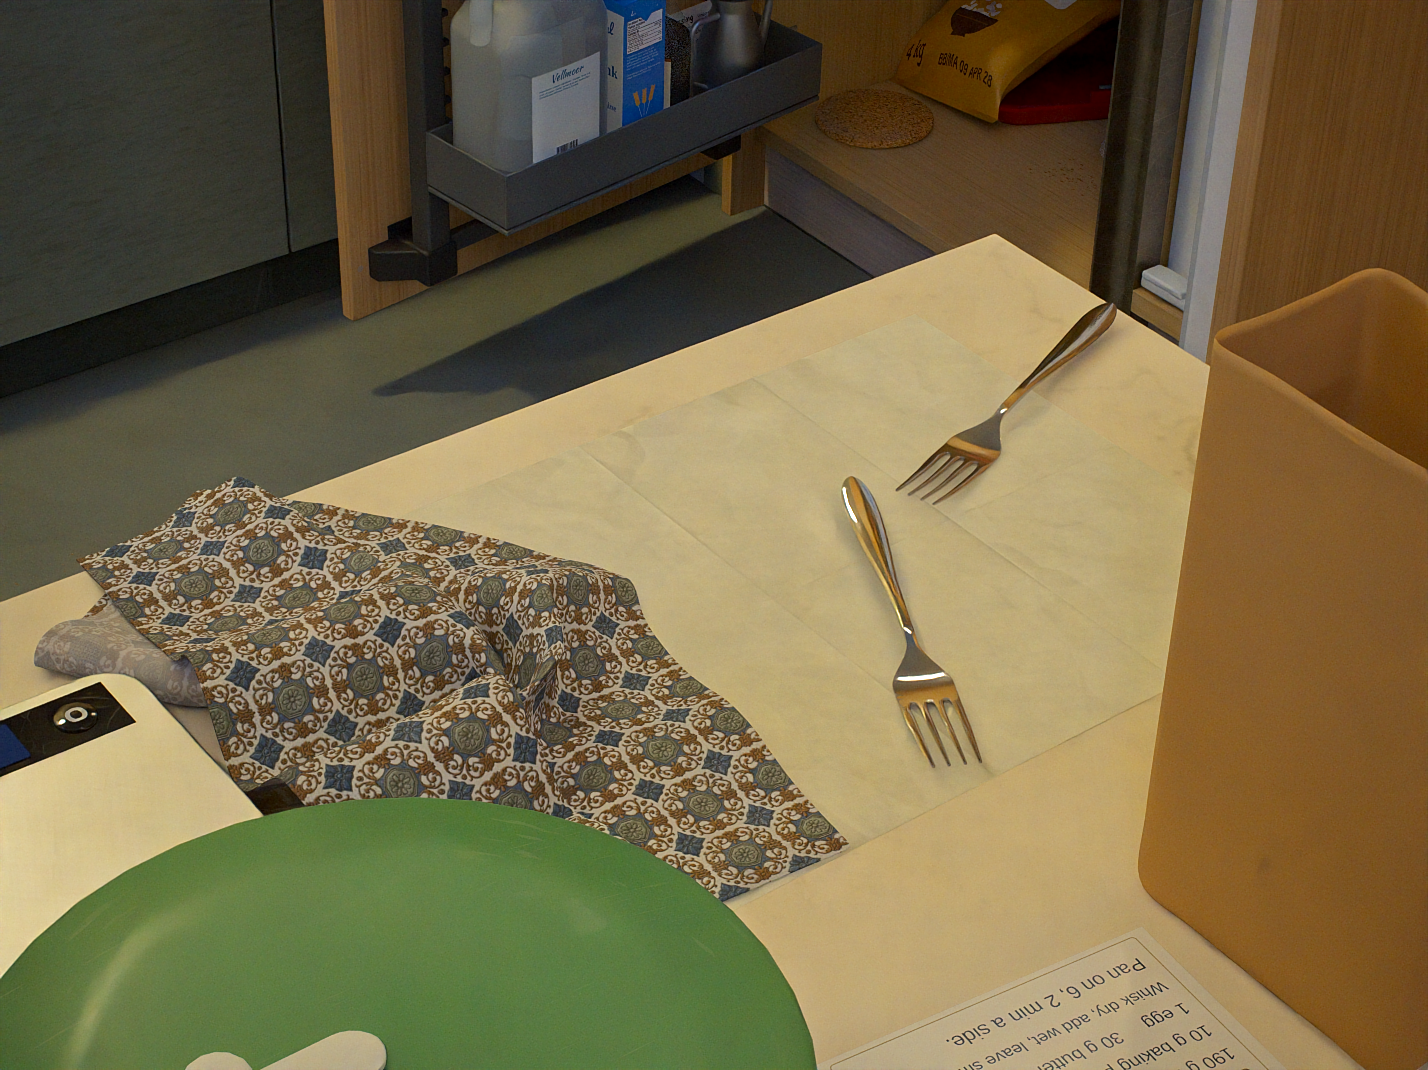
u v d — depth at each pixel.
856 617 1.244
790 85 3.058
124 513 2.887
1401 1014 1.002
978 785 1.154
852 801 1.145
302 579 1.242
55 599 1.243
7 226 2.881
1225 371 0.960
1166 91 2.769
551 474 1.329
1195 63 2.764
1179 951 1.079
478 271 3.296
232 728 1.132
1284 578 0.973
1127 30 2.780
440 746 1.104
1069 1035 1.040
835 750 1.170
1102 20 3.339
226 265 3.072
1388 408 1.026
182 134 2.955
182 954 0.855
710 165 3.447
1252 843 1.036
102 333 3.091
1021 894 1.103
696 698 1.188
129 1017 0.833
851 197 3.235
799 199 3.373
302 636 1.159
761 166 3.406
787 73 3.045
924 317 1.453
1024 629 1.240
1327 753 0.985
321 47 3.008
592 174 2.895
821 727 1.182
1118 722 1.190
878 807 1.142
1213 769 1.041
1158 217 2.858
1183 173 2.831
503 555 1.273
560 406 1.377
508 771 1.112
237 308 3.186
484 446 1.348
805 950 1.075
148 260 3.007
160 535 1.278
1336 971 1.023
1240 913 1.057
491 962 0.854
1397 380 1.017
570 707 1.184
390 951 0.857
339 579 1.238
